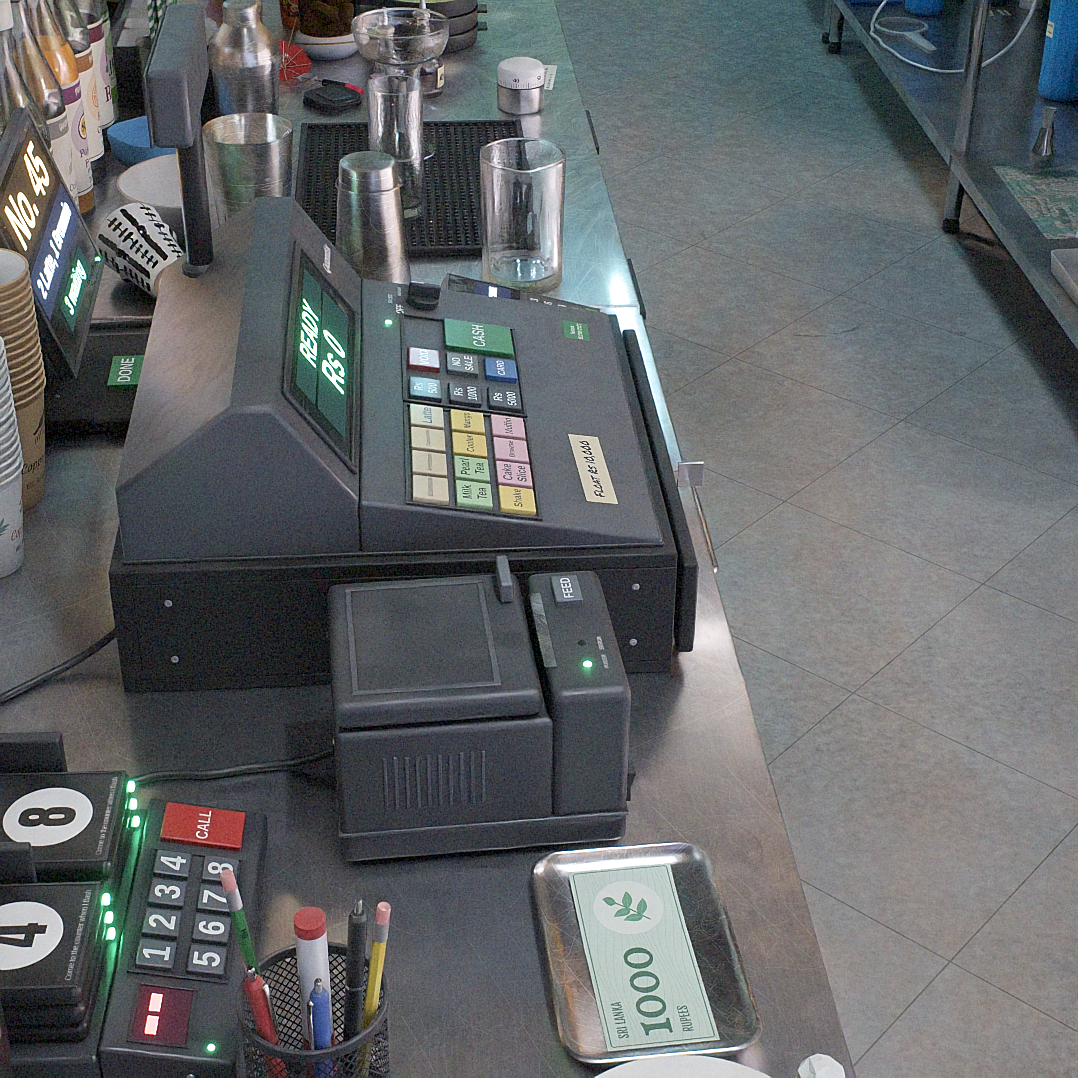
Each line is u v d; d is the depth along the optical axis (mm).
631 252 4265
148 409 1385
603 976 1145
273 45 2221
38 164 1736
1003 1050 2277
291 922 1189
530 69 2410
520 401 1502
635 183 4616
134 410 1405
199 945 1131
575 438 1465
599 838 1244
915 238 4346
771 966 1160
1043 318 3993
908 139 4887
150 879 1168
